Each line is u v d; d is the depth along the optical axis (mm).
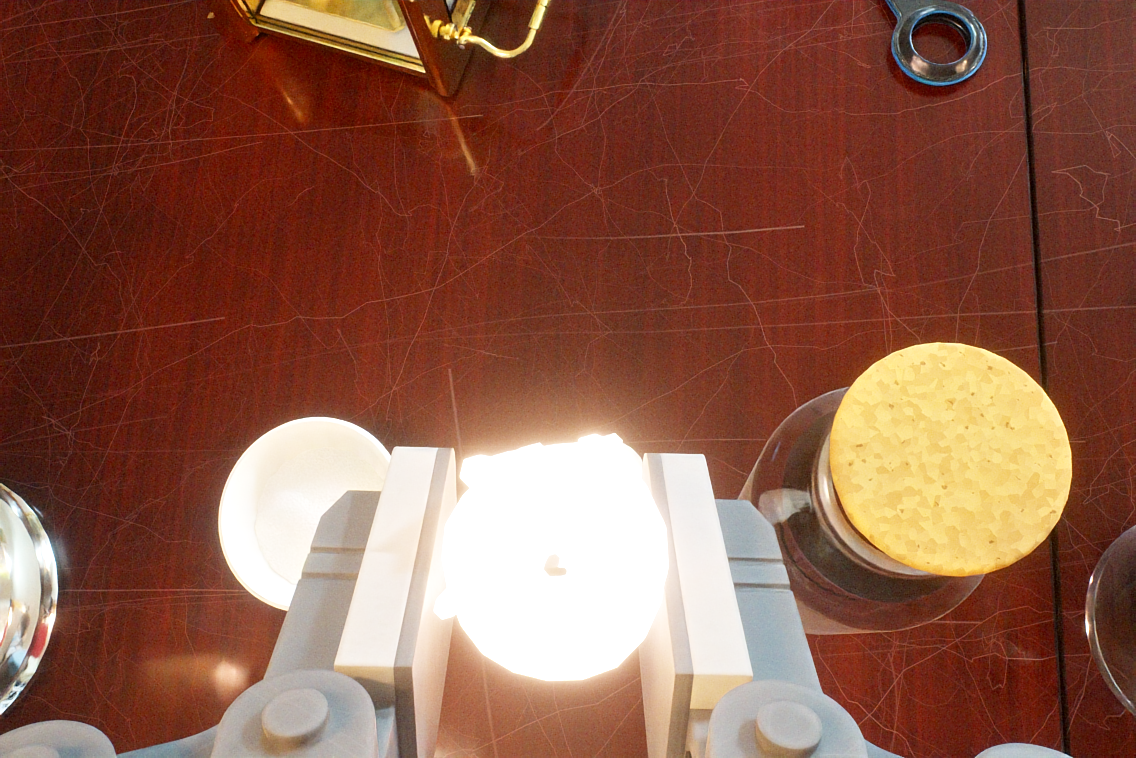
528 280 456
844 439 224
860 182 451
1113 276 429
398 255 466
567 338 448
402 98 485
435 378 450
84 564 446
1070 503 409
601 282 452
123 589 442
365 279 465
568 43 482
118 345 470
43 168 496
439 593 105
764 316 441
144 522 448
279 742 75
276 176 482
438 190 471
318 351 459
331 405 452
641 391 439
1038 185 442
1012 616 401
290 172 482
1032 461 219
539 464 95
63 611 442
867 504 220
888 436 223
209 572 440
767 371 435
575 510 97
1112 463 411
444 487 108
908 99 458
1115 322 424
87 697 432
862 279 440
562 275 455
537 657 95
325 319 462
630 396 439
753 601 99
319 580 100
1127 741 387
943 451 221
